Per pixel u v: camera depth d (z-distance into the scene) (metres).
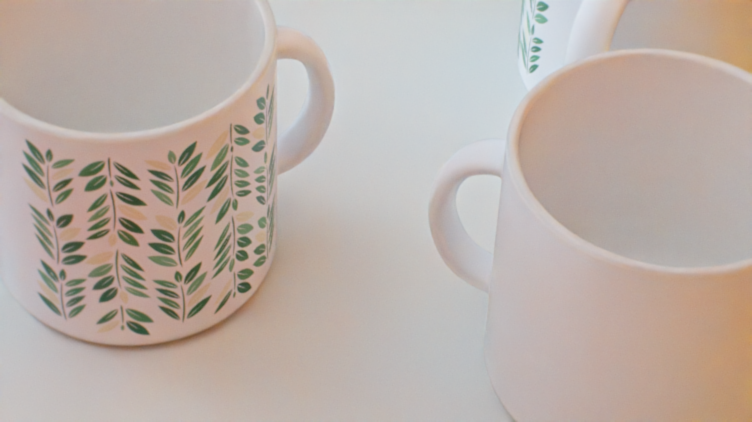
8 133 0.534
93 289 0.565
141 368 0.580
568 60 0.606
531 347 0.540
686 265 0.606
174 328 0.580
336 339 0.592
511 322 0.545
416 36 0.692
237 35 0.588
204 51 0.605
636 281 0.500
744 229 0.583
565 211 0.593
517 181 0.517
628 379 0.526
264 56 0.548
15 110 0.529
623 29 0.614
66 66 0.607
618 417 0.538
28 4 0.580
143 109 0.629
